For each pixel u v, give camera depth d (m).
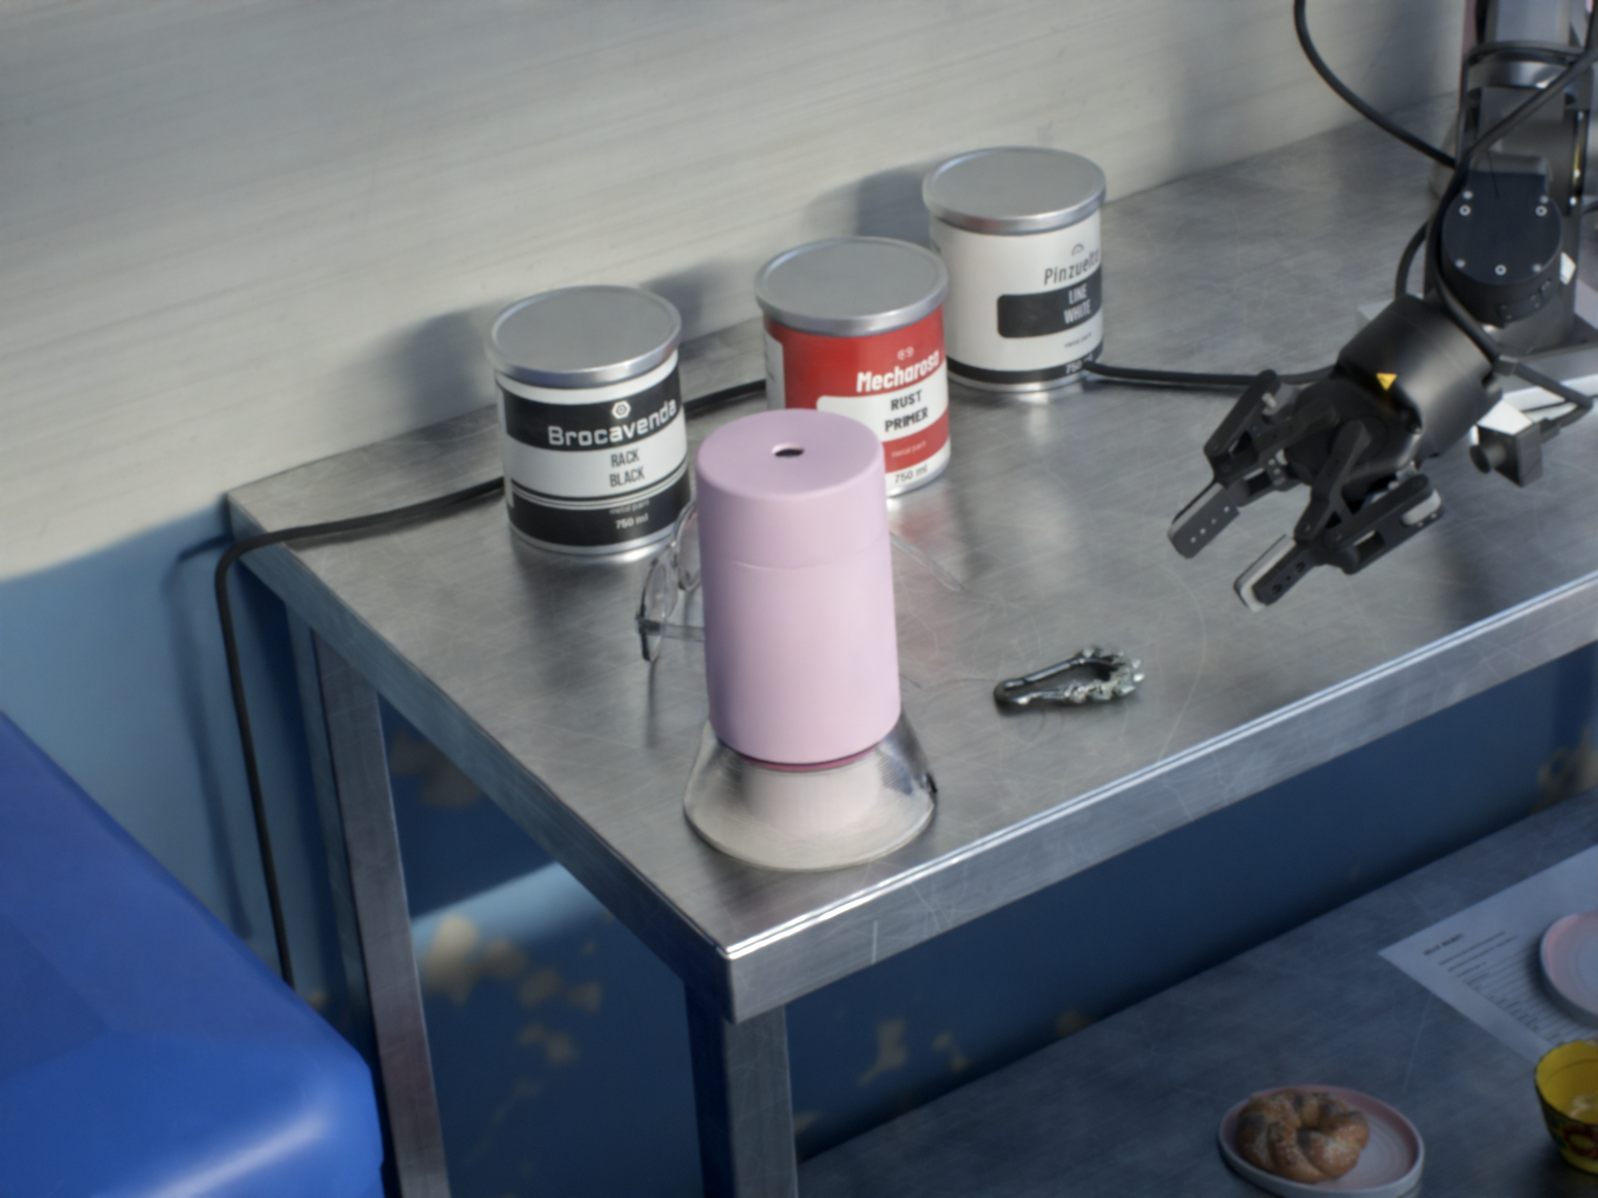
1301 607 1.616
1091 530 1.698
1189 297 1.946
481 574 1.692
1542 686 2.589
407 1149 1.988
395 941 1.911
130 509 1.776
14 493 1.731
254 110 1.716
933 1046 2.350
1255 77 2.124
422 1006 1.946
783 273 1.738
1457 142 1.773
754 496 1.356
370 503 1.769
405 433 1.842
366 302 1.807
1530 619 1.615
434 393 1.859
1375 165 2.110
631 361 1.649
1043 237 1.796
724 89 1.885
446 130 1.789
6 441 1.715
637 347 1.666
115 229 1.699
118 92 1.666
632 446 1.677
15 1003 1.337
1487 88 1.580
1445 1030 2.346
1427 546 1.663
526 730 1.554
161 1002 1.340
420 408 1.858
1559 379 1.792
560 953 2.100
